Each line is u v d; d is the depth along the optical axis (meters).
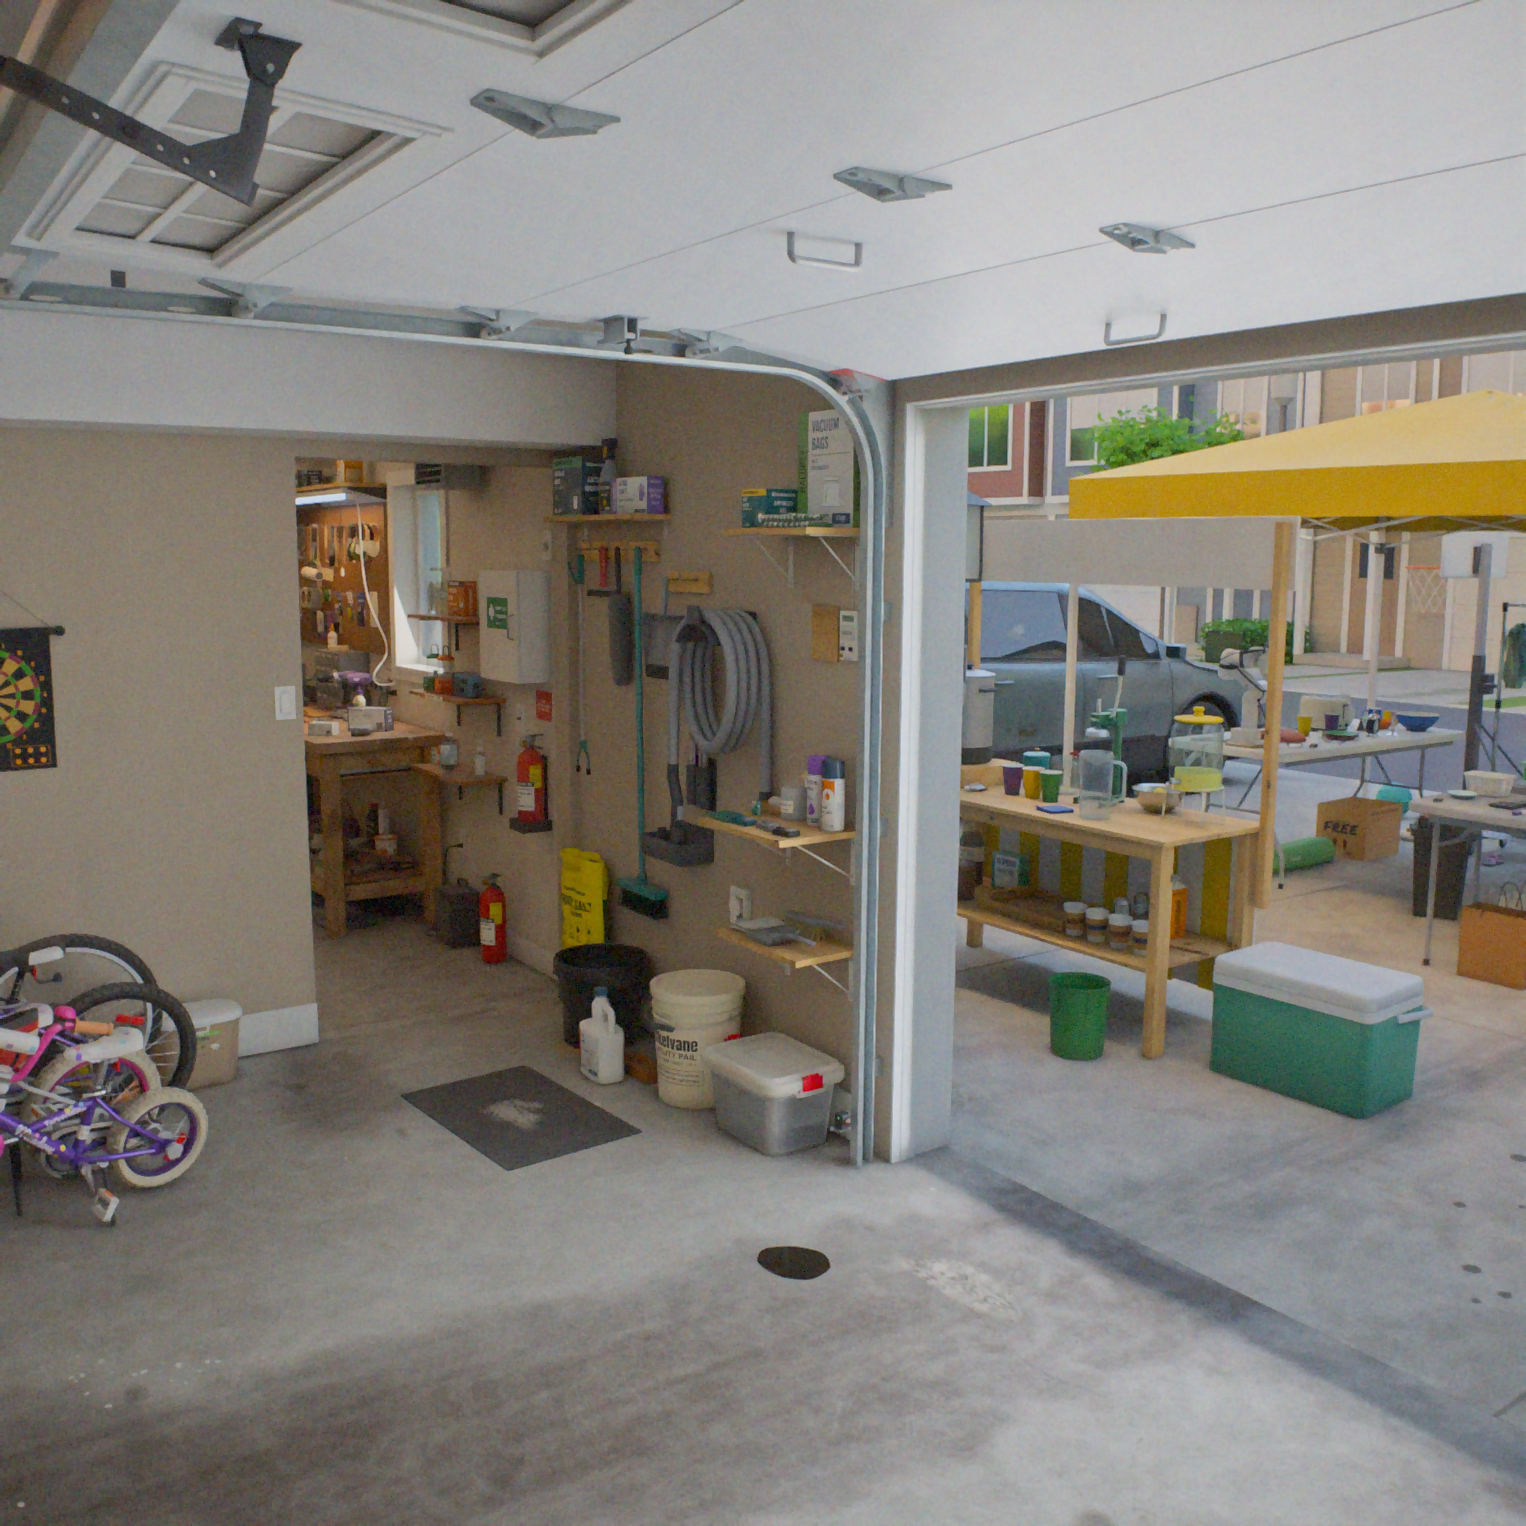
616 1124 4.306
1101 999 4.865
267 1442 2.718
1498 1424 2.780
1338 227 2.109
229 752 4.711
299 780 4.860
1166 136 1.724
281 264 2.530
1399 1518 2.504
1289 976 4.524
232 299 2.777
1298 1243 3.562
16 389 3.936
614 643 5.044
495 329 3.055
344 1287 3.322
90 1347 3.033
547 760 5.706
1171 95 1.566
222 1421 2.782
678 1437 2.763
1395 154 1.774
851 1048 4.181
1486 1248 3.520
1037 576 5.905
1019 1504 2.562
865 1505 2.561
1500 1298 3.274
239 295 2.738
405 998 5.524
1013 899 5.830
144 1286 3.301
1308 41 1.386
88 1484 2.570
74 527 4.351
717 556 4.570
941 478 3.858
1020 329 2.953
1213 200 2.035
